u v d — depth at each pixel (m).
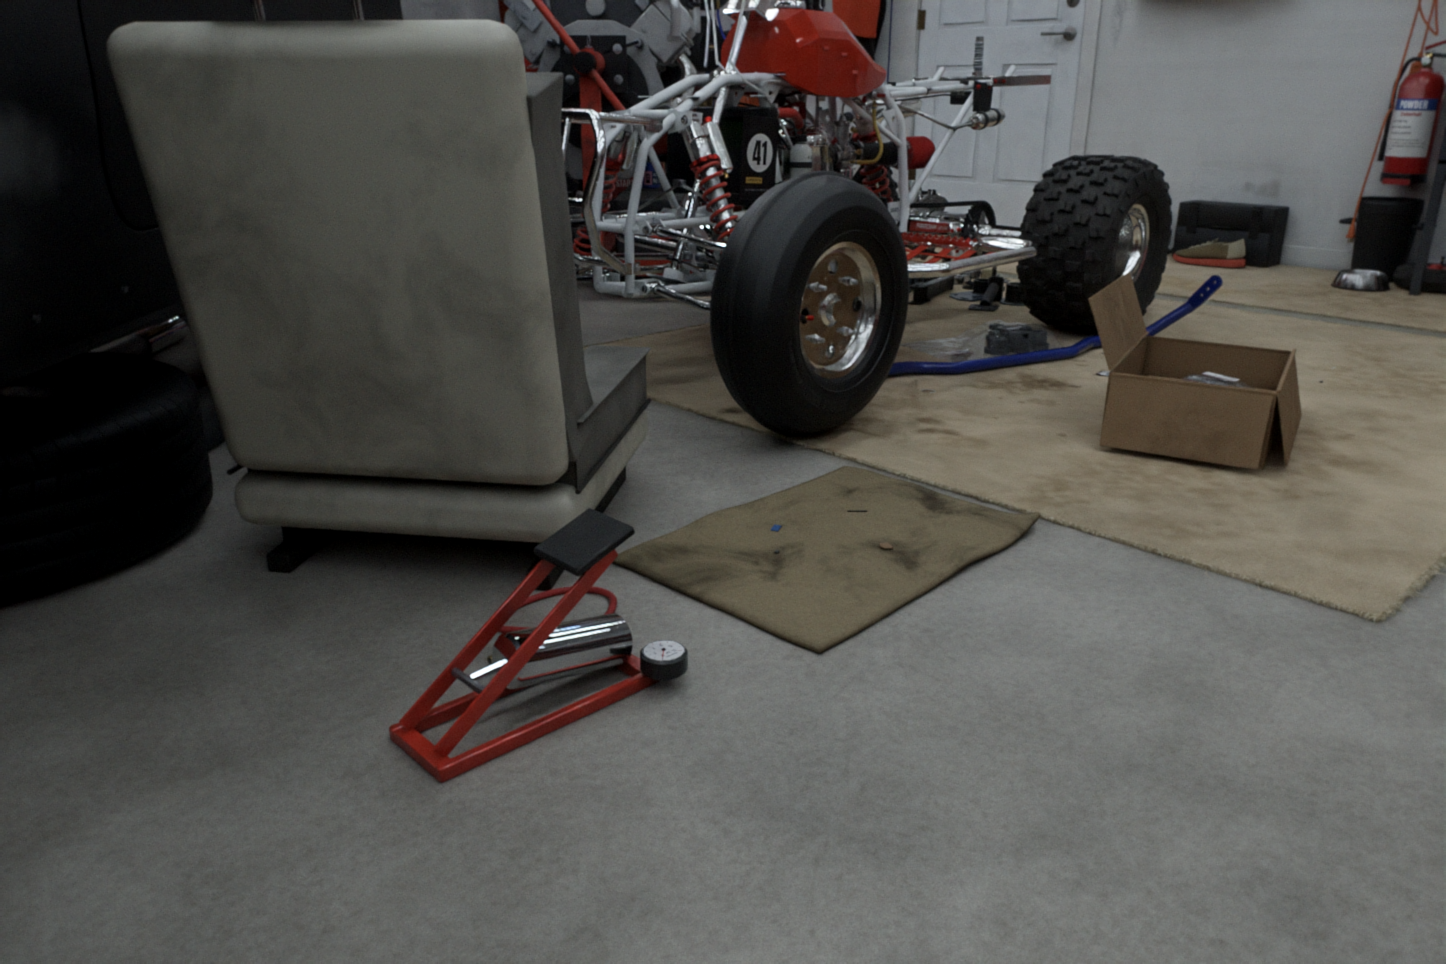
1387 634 1.430
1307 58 4.237
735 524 1.755
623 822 1.059
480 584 1.569
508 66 1.194
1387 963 0.890
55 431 1.489
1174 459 2.092
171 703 1.262
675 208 2.639
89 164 1.352
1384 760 1.160
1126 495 1.905
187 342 3.069
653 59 3.651
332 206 1.297
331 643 1.400
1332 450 2.147
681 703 1.265
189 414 1.711
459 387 1.405
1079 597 1.533
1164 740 1.195
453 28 1.184
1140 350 2.392
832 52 2.614
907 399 2.496
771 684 1.306
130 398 1.630
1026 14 5.038
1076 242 2.926
